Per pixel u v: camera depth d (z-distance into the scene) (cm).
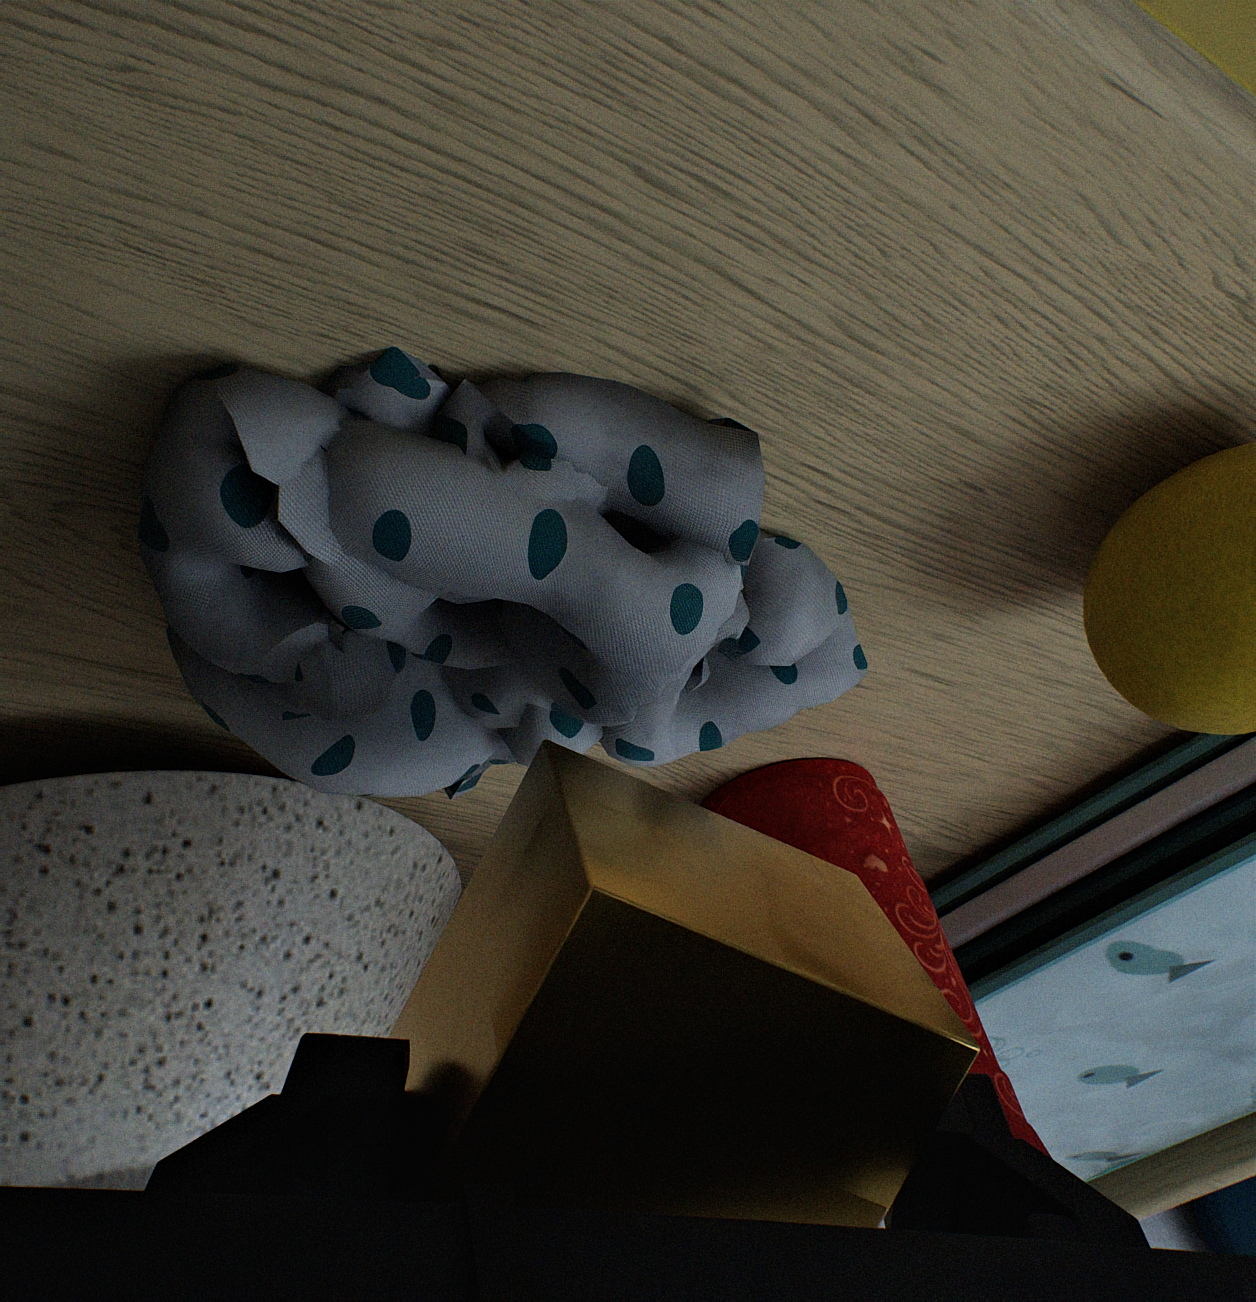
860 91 24.0
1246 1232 88.6
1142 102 25.3
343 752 30.1
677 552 27.2
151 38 21.1
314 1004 34.0
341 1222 18.0
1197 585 30.4
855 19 23.0
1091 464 32.9
